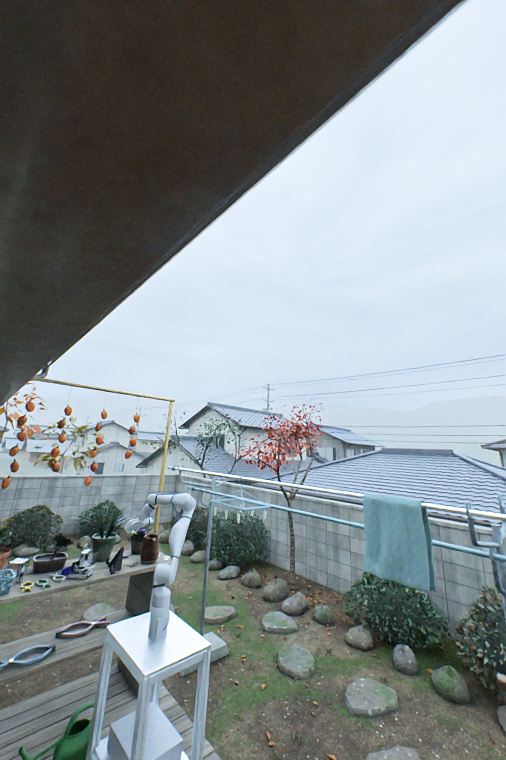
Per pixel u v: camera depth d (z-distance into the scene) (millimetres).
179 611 3667
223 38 169
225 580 4604
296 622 3556
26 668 1655
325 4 154
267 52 174
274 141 223
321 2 153
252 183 891
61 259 380
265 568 5158
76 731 1588
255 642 3145
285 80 186
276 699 2432
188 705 2334
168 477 8163
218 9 158
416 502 1445
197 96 197
